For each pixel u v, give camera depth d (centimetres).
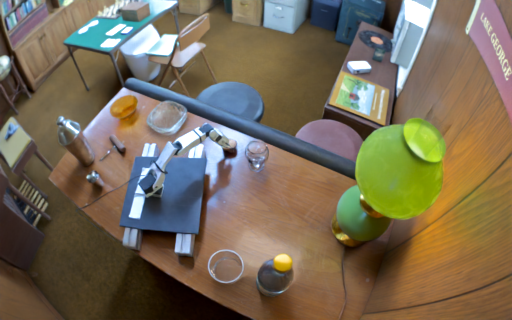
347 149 118.5
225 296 62.8
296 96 240.0
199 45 208.6
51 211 172.9
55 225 166.8
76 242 161.7
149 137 89.3
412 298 39.3
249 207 76.6
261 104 133.7
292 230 73.0
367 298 61.8
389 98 145.0
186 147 67.2
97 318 132.8
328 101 141.0
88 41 181.3
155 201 71.7
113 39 178.0
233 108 130.2
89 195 76.6
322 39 295.4
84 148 76.6
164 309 143.1
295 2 262.5
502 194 24.9
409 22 119.3
